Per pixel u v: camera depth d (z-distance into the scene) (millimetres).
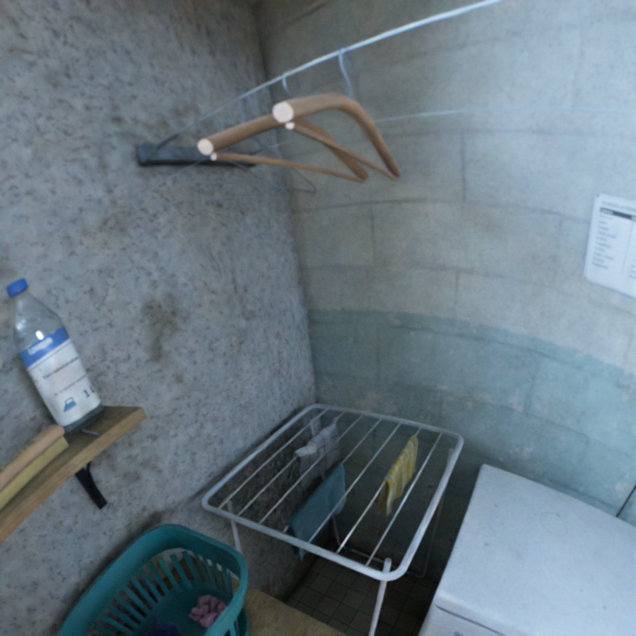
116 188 285
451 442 1009
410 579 1656
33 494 347
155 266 463
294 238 690
